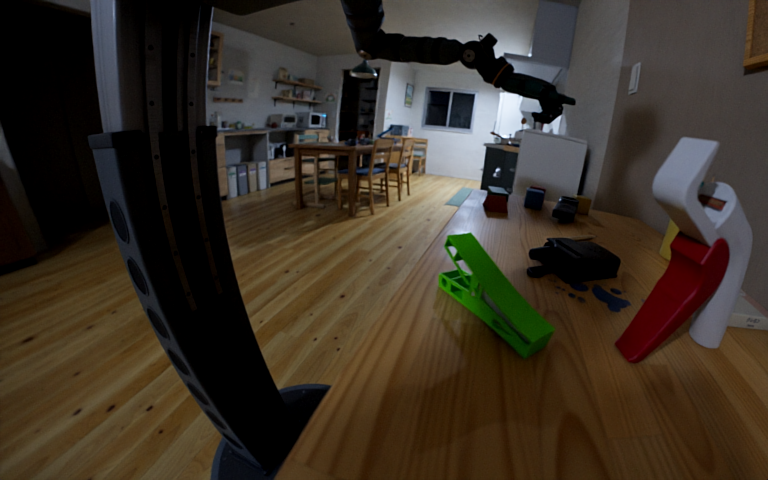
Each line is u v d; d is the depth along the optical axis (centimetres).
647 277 33.7
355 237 206.7
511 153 147.8
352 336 107.8
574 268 28.2
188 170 21.1
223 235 28.7
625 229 58.1
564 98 47.5
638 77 78.3
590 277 30.0
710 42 41.1
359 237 208.0
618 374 16.7
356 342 105.1
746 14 29.2
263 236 177.9
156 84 14.0
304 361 87.8
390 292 145.4
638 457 10.8
